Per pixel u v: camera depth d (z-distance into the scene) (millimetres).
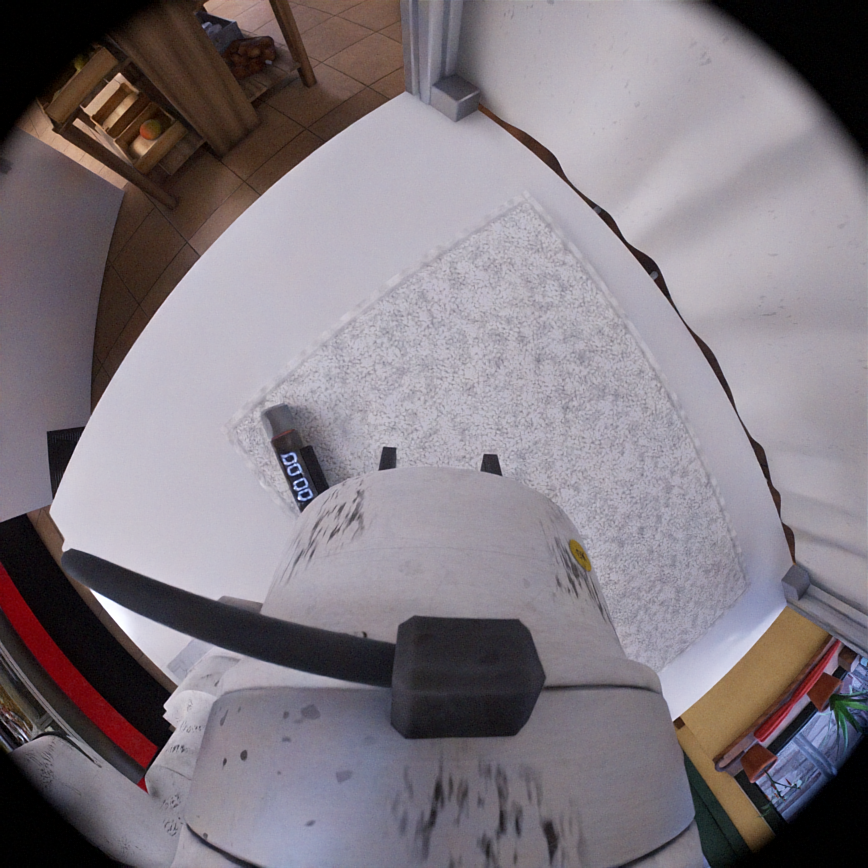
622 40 126
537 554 62
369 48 951
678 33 87
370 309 320
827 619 275
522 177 307
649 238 288
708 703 1070
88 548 354
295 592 56
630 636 369
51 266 762
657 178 221
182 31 407
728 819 646
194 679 303
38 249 672
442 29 191
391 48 953
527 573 57
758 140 112
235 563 355
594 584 65
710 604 368
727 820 646
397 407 332
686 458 342
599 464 341
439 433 335
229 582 358
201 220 1053
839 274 122
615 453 340
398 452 337
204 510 347
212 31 659
